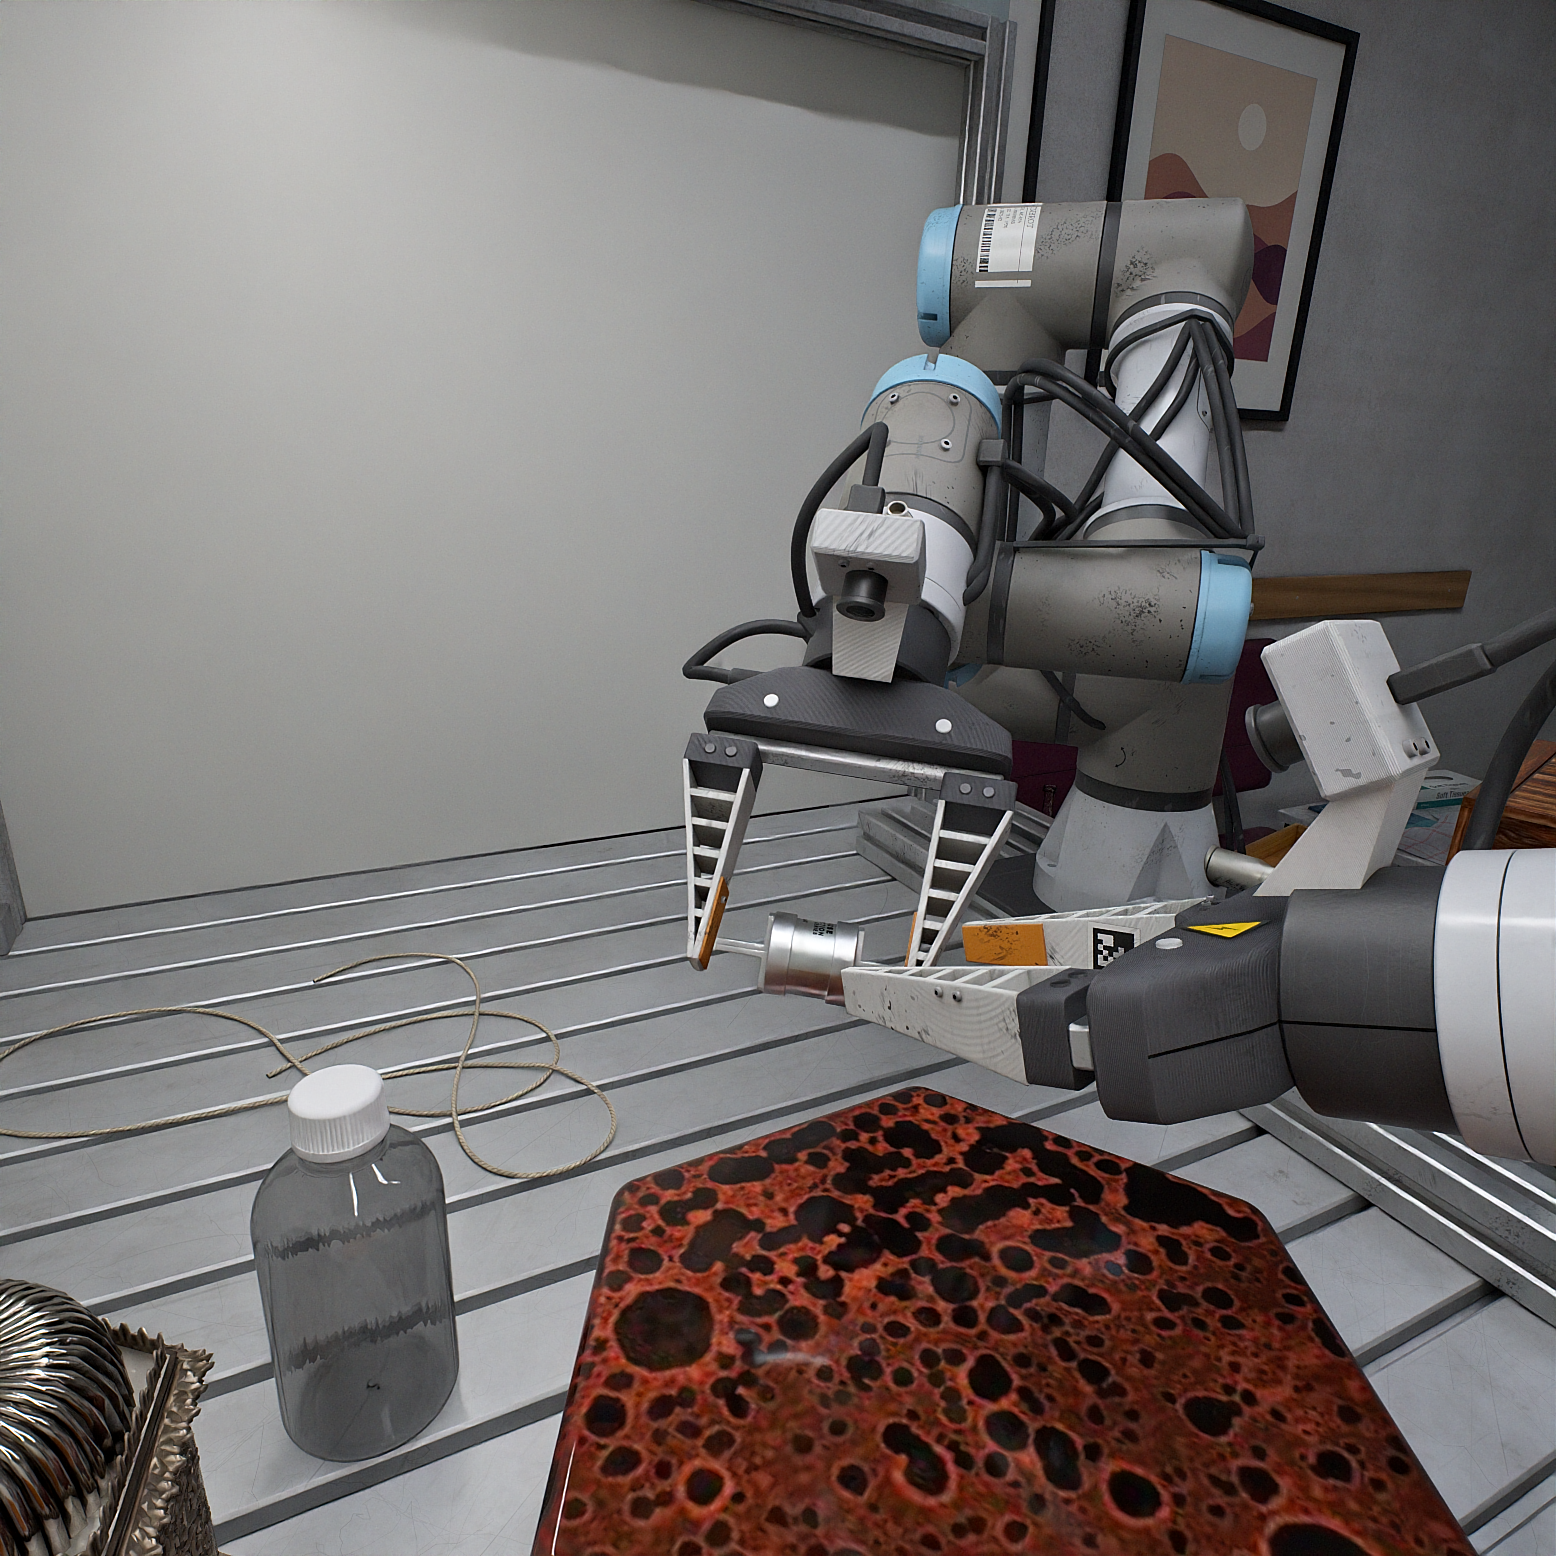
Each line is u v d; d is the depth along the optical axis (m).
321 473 0.723
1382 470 2.212
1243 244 0.517
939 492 0.405
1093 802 0.667
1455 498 2.361
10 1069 0.554
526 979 0.666
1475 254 2.139
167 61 0.618
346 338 0.704
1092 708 0.639
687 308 0.804
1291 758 0.228
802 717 0.373
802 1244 0.335
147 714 0.719
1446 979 0.190
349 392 0.715
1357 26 1.814
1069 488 1.833
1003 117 0.845
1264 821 2.401
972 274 0.553
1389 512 2.266
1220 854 0.653
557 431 0.787
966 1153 0.381
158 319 0.654
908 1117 0.401
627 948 0.712
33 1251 0.433
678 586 0.871
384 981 0.657
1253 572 2.123
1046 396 0.583
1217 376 0.484
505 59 0.697
